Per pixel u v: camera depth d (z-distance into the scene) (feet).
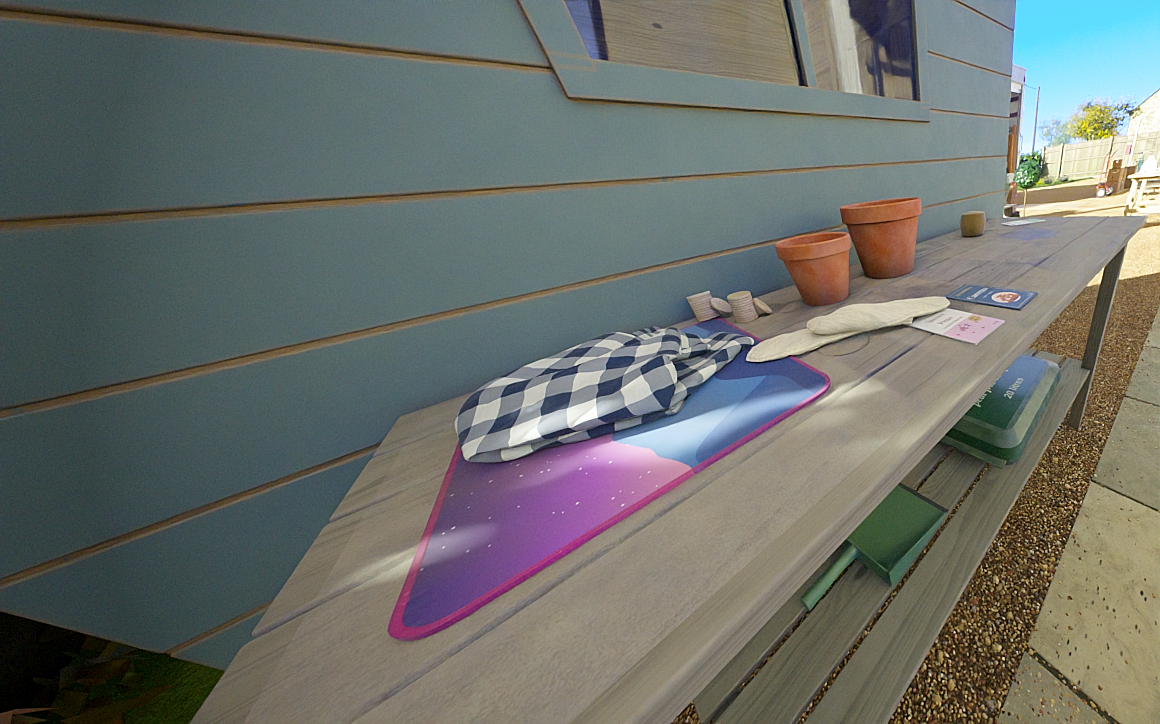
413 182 1.060
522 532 0.642
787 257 1.551
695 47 4.413
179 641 0.974
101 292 0.791
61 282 0.760
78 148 0.738
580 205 1.361
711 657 0.463
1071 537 3.193
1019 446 2.683
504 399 0.891
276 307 0.951
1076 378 3.828
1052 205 27.229
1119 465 3.871
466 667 0.464
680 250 1.674
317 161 0.938
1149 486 3.586
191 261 0.854
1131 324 7.053
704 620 0.484
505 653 0.474
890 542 2.318
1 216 0.705
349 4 0.913
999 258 2.233
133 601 0.910
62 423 0.795
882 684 1.674
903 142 2.635
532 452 0.845
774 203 1.977
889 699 1.623
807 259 1.533
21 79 0.689
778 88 1.791
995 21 3.127
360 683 0.460
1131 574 2.857
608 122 1.356
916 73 2.542
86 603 0.867
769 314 1.698
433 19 1.011
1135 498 3.481
